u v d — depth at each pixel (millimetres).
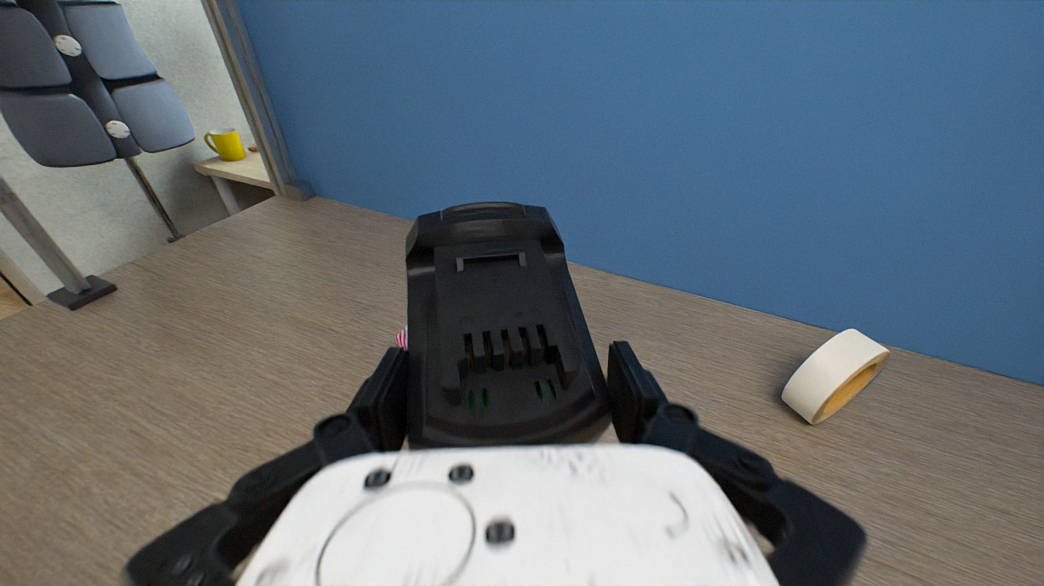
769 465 111
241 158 1415
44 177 1092
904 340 575
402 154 752
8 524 370
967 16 385
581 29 521
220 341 557
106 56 852
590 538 74
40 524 371
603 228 669
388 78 675
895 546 377
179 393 488
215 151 1408
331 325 589
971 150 436
